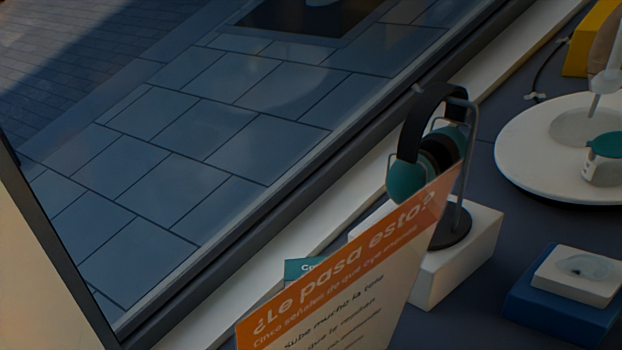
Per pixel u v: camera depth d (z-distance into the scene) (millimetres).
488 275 919
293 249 1081
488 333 857
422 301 906
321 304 599
